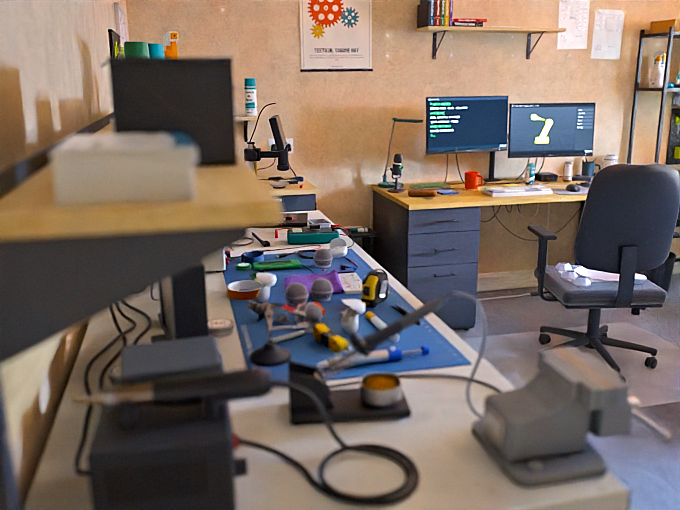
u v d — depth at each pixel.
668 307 4.036
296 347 1.199
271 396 1.019
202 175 0.764
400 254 3.561
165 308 1.175
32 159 0.789
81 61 1.633
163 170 0.593
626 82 4.260
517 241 4.356
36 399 0.938
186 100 0.815
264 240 2.006
